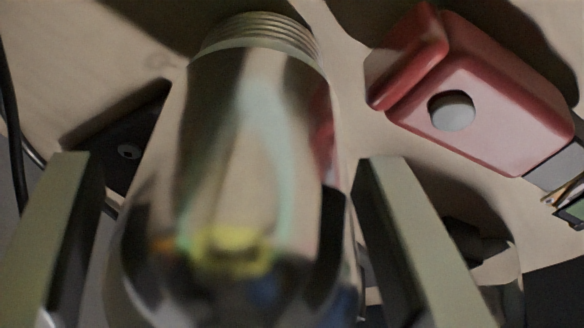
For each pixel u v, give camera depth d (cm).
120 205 19.8
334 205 7.7
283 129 7.9
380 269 6.8
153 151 8.1
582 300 86.0
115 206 19.9
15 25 11.2
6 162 17.8
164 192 7.0
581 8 9.5
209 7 10.8
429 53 9.0
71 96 13.8
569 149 11.2
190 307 6.0
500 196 17.3
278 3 10.7
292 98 8.5
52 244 5.5
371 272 22.8
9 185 17.7
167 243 6.3
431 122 10.5
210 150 7.4
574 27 10.1
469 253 18.2
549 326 88.6
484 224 19.3
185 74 9.4
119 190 17.4
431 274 5.9
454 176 16.3
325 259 6.8
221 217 6.5
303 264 6.5
